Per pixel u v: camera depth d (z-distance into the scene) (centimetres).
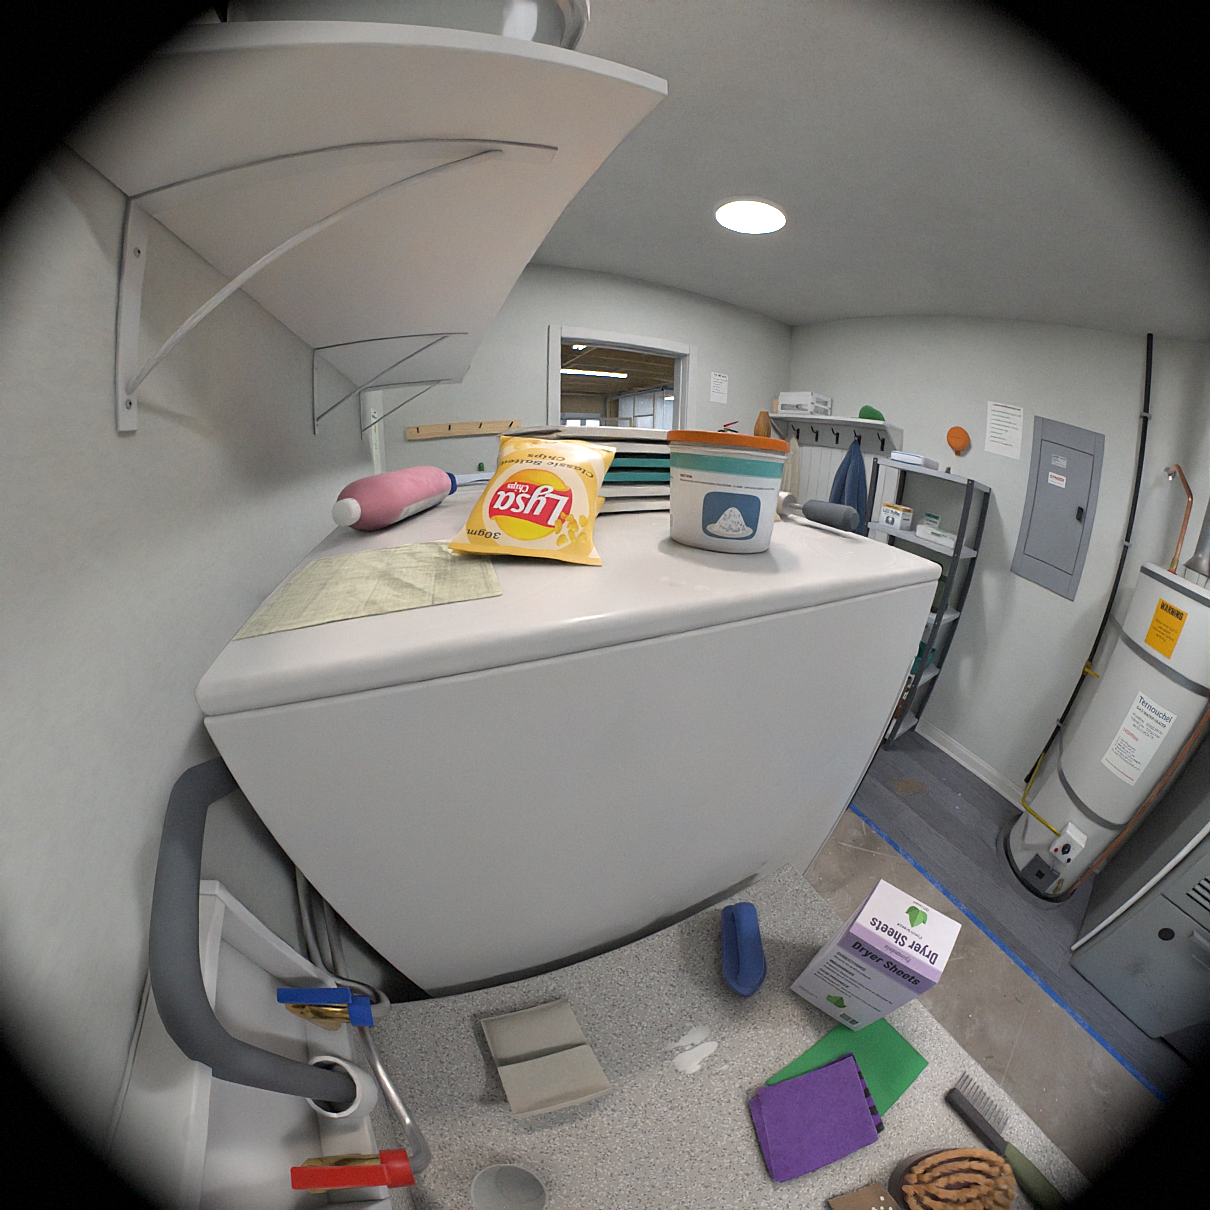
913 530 181.4
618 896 38.2
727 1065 24.7
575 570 30.5
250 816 26.2
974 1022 52.3
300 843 20.1
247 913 15.1
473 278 39.3
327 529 71.5
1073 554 102.9
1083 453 84.4
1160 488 50.0
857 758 50.7
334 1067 14.1
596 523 47.2
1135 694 56.4
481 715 22.1
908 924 24.3
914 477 183.7
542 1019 30.5
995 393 120.1
